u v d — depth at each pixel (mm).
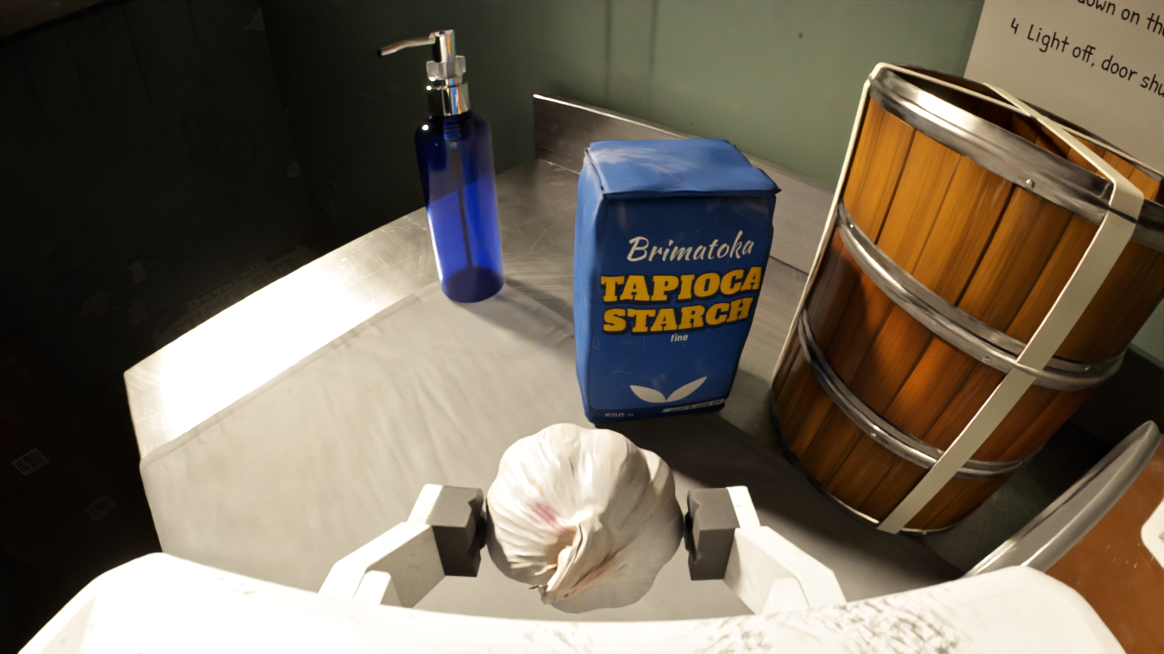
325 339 335
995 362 142
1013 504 224
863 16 279
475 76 612
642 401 264
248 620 65
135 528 1015
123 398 1216
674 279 211
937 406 169
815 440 237
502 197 491
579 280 243
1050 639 50
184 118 1047
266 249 1449
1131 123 178
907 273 163
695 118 432
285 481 246
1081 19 173
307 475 250
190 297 1297
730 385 274
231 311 360
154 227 1114
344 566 89
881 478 206
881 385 189
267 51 1135
